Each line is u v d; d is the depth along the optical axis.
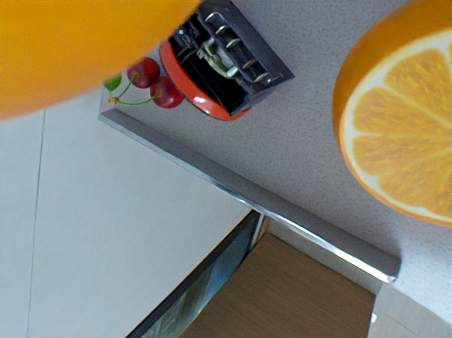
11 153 0.325
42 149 0.352
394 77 0.141
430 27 0.131
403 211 0.167
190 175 0.646
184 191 0.649
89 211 0.445
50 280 0.430
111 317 0.590
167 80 0.282
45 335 0.460
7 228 0.350
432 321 1.053
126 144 0.459
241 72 0.201
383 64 0.140
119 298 0.589
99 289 0.529
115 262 0.539
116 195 0.480
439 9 0.135
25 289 0.400
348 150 0.163
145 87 0.295
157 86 0.283
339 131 0.160
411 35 0.134
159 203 0.587
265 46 0.247
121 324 0.630
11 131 0.317
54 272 0.431
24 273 0.390
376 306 1.128
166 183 0.583
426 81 0.138
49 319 0.455
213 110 0.215
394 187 0.163
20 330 0.417
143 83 0.291
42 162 0.357
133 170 0.492
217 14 0.211
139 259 0.598
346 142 0.161
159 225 0.614
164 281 0.719
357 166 0.165
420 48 0.133
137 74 0.293
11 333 0.407
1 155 0.317
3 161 0.321
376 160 0.160
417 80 0.139
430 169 0.153
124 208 0.507
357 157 0.163
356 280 1.150
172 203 0.626
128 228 0.535
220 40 0.207
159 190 0.572
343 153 0.164
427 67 0.135
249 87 0.192
